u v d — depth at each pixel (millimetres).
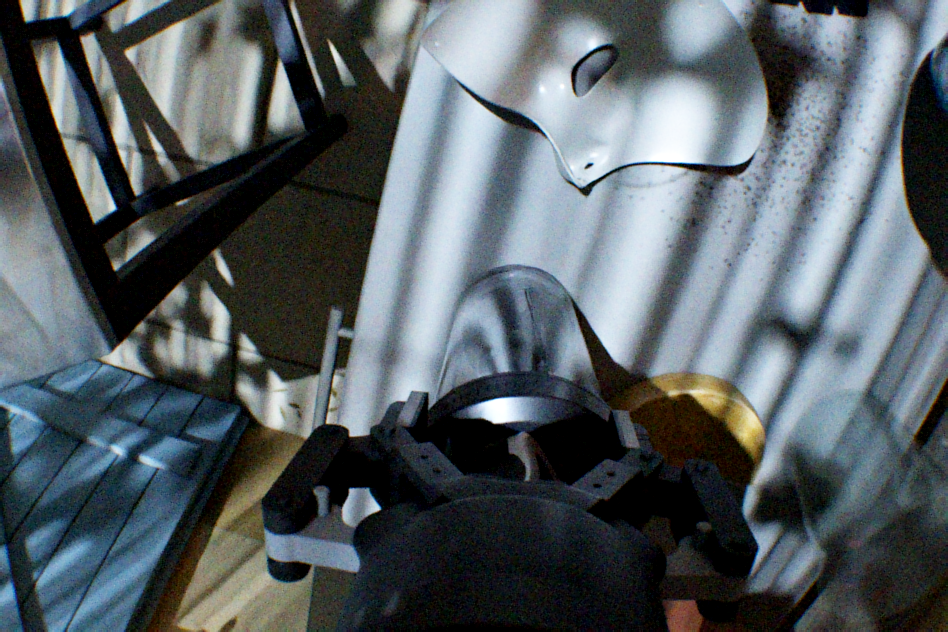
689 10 318
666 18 328
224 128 1227
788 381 446
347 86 1189
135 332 1441
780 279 412
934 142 361
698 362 441
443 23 315
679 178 386
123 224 1123
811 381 446
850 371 441
